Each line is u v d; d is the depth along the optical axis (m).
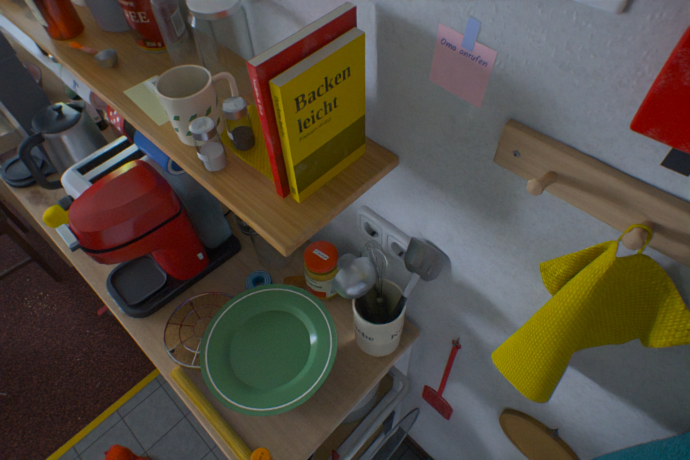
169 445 1.777
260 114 0.593
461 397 1.150
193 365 1.035
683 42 0.362
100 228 0.915
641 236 0.458
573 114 0.494
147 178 0.974
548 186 0.552
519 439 1.027
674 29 0.395
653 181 0.478
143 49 0.944
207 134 0.683
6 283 2.236
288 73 0.555
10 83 1.220
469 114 0.594
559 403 0.848
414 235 0.859
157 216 0.958
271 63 0.546
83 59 0.942
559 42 0.461
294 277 1.149
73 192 1.123
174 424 1.819
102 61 0.896
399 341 1.027
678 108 0.391
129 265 1.166
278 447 0.939
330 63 0.581
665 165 0.438
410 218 0.834
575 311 0.562
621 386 0.701
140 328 1.106
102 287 1.177
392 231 0.883
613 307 0.609
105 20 0.971
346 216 1.014
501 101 0.548
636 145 0.468
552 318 0.591
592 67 0.453
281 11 0.749
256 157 0.757
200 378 1.028
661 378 0.635
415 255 0.871
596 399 0.763
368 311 1.019
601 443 0.829
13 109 1.254
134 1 0.863
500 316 0.816
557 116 0.509
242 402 0.865
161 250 1.029
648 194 0.474
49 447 1.804
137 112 0.841
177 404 1.861
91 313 2.117
